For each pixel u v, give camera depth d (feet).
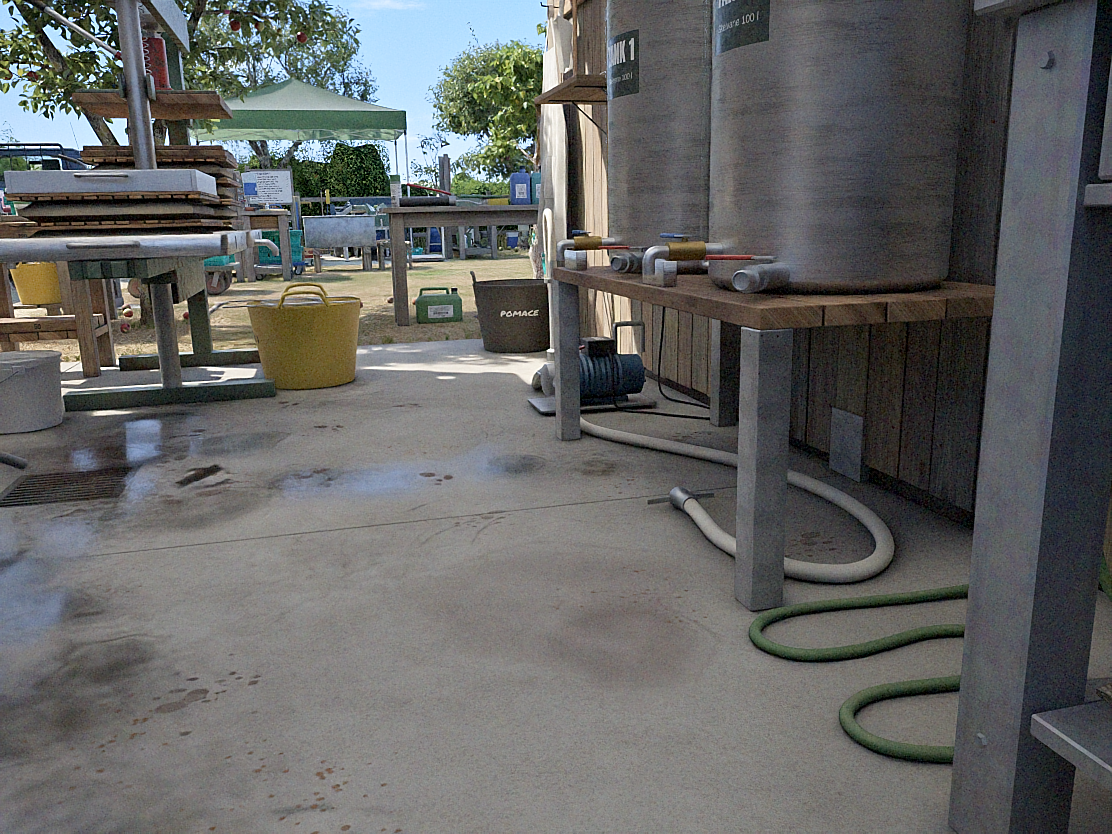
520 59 24.734
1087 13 2.233
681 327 10.135
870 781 3.271
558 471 7.344
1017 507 2.595
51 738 3.666
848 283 4.810
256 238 11.591
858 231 4.742
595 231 13.015
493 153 26.843
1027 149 2.455
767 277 4.679
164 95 10.427
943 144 4.803
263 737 3.639
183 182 8.087
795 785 3.258
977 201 5.426
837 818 3.076
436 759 3.464
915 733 3.563
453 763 3.436
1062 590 2.601
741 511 4.687
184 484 7.217
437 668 4.166
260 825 3.107
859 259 4.775
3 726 3.763
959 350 5.684
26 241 7.640
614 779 3.316
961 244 5.591
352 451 8.133
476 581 5.155
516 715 3.757
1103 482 2.555
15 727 3.753
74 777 3.402
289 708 3.852
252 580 5.243
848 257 4.776
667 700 3.847
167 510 6.568
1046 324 2.438
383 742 3.585
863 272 4.789
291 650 4.374
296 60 58.737
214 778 3.377
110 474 7.580
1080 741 2.507
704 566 5.298
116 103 10.339
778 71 4.721
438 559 5.502
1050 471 2.496
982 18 5.270
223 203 10.840
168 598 5.017
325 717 3.775
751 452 4.521
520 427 8.916
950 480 5.864
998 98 5.196
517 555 5.538
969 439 5.657
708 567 5.282
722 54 5.059
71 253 7.750
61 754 3.553
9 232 12.024
